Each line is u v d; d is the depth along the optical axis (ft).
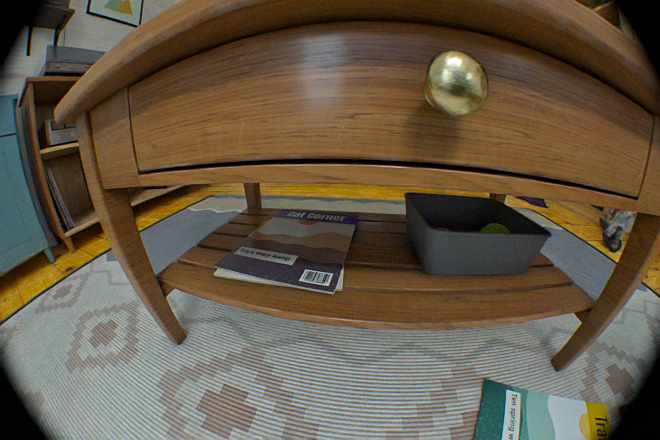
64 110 0.331
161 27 0.220
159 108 0.385
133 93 0.377
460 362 0.848
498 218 1.193
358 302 0.805
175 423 0.522
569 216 2.755
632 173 0.202
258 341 1.068
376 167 0.367
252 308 0.794
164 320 0.864
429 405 0.667
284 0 0.212
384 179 0.373
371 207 3.274
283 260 1.051
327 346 1.052
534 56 0.212
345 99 0.328
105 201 0.561
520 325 0.961
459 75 0.204
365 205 3.369
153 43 0.241
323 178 0.393
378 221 1.616
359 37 0.278
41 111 1.260
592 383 0.381
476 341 0.949
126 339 0.875
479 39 0.233
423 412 0.640
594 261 1.322
